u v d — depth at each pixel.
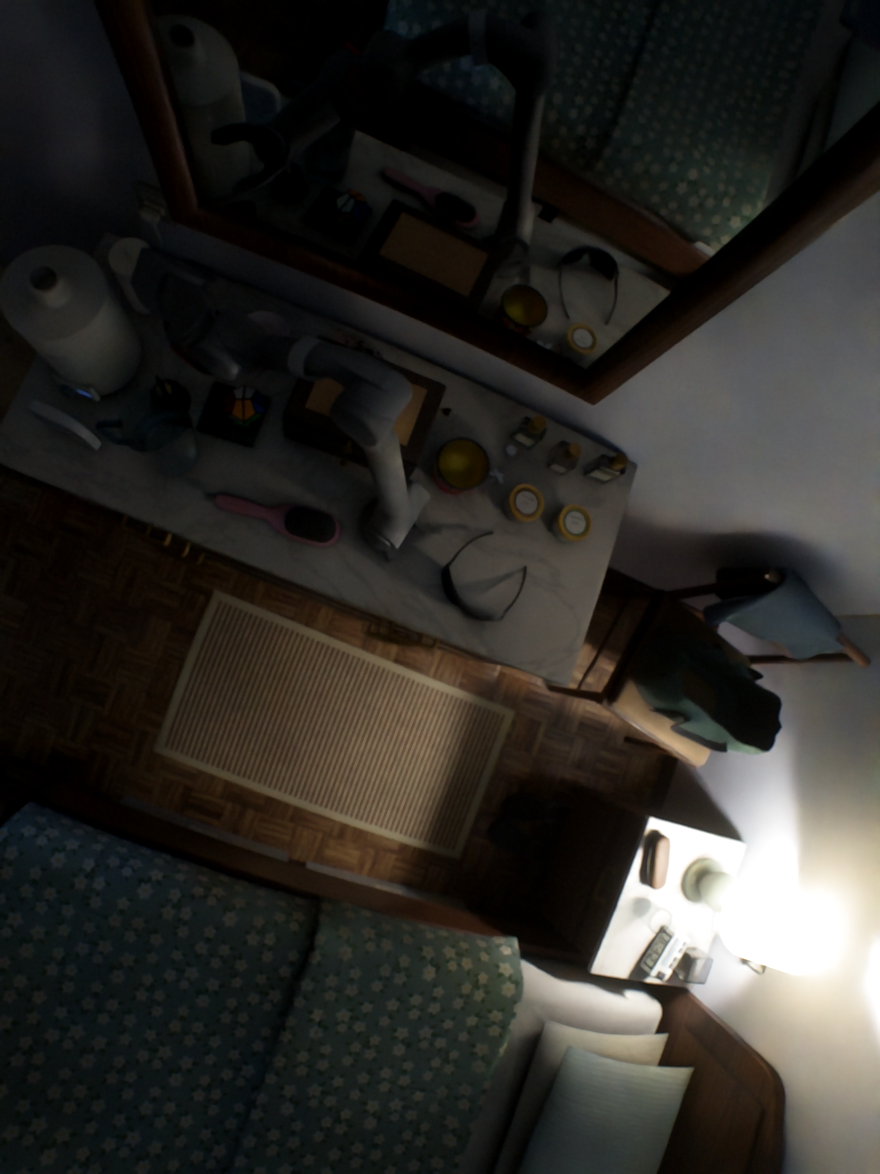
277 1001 1.230
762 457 0.992
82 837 1.228
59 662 1.663
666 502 1.349
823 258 0.556
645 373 0.901
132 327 0.895
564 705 2.055
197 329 0.659
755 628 1.450
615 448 1.193
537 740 2.025
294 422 0.922
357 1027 1.246
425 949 1.341
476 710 1.972
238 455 0.994
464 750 1.956
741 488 1.135
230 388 0.978
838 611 1.556
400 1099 1.259
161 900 1.189
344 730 1.865
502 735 1.990
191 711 1.753
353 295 0.973
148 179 0.801
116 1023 1.140
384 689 1.902
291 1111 1.196
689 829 1.531
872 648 1.433
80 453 0.927
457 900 1.932
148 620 1.739
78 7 0.572
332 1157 1.213
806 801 1.460
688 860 1.527
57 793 1.371
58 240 1.059
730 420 0.927
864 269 0.547
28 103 0.727
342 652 1.875
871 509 0.989
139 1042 1.149
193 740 1.750
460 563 1.082
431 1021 1.288
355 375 0.577
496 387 1.131
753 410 0.873
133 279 0.765
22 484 1.653
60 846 1.163
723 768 1.830
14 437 0.898
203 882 1.284
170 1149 1.152
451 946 1.385
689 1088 1.331
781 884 1.252
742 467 1.055
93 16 0.575
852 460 0.877
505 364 1.036
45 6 0.586
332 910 1.350
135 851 1.284
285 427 0.955
